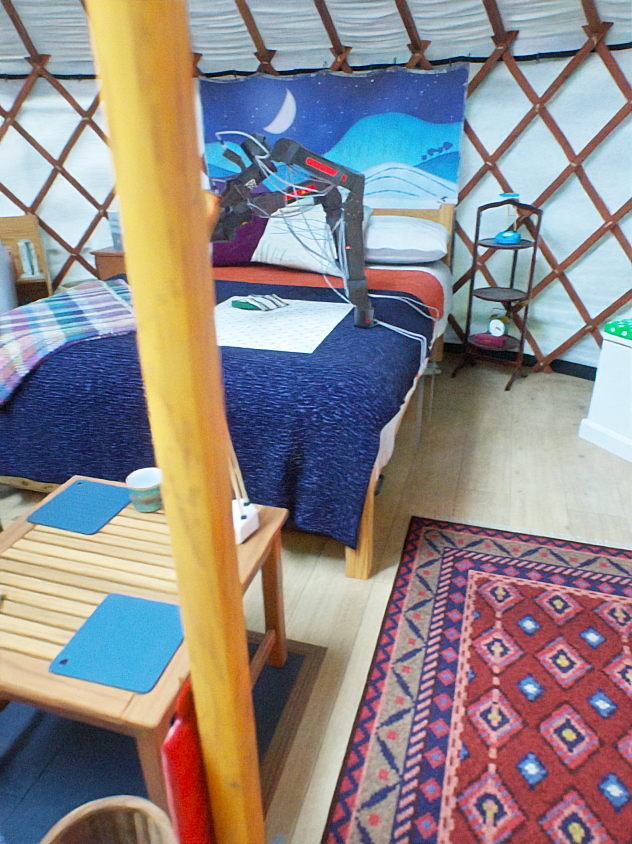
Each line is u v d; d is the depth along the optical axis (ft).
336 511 5.476
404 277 8.505
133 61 1.385
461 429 8.635
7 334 6.139
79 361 5.773
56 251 12.023
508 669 4.730
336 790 3.862
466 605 5.380
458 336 11.290
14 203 11.383
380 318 6.531
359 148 10.239
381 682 4.620
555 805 3.767
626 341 7.447
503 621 5.197
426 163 10.030
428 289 8.245
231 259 9.306
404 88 9.670
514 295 9.703
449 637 5.040
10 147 11.086
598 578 5.680
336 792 3.850
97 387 5.691
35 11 9.375
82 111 10.936
